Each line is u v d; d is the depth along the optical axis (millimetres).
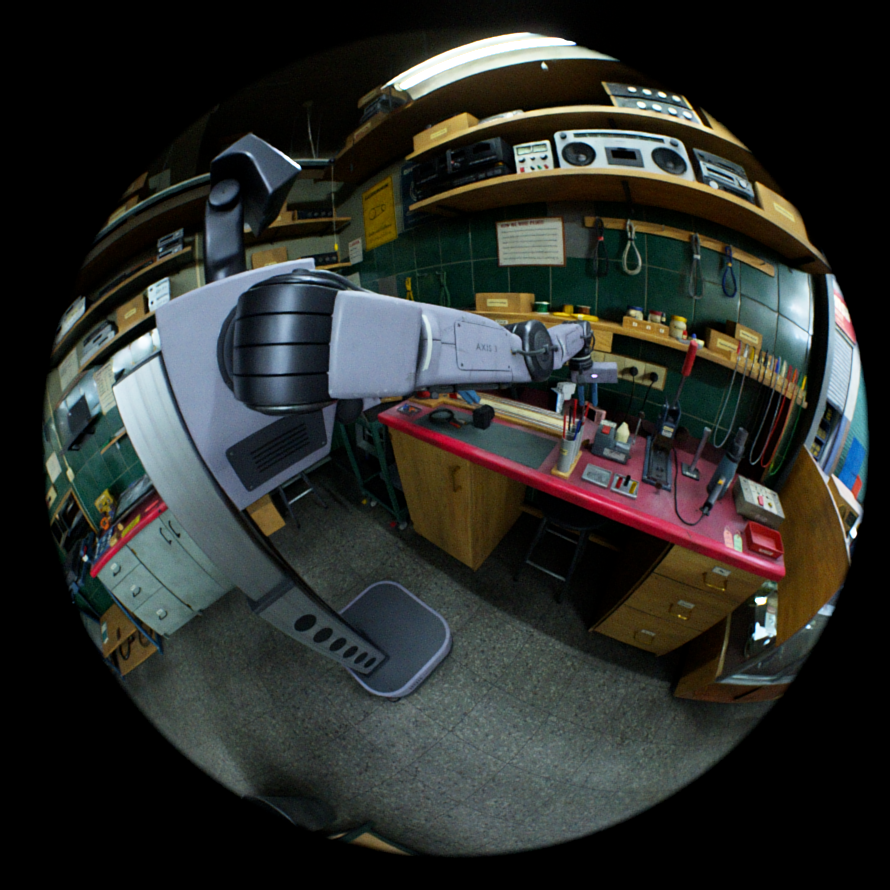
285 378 139
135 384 121
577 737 464
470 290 1152
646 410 878
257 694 563
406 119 485
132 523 495
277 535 1527
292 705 584
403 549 1462
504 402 1036
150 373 138
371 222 1265
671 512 496
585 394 1043
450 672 843
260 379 132
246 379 131
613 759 283
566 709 606
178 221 408
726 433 640
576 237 722
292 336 132
